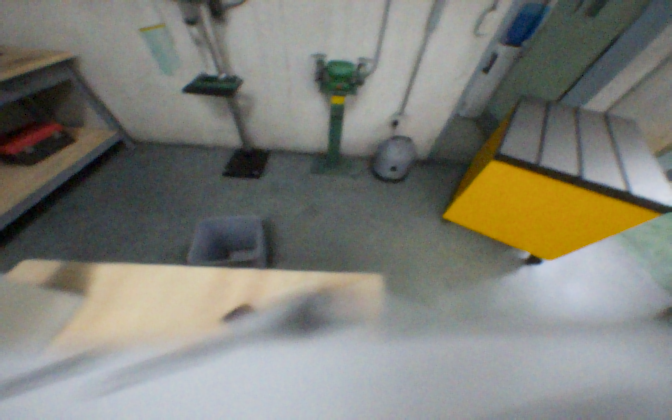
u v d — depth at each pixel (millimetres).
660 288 1607
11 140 1561
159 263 1452
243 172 2043
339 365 52
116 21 1488
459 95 1857
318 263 1538
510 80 2660
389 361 53
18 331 407
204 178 2025
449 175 2334
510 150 1212
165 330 493
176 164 2127
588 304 1483
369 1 1382
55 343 462
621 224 1149
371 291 587
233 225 1315
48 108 2024
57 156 1735
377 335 63
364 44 1570
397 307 1376
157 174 2015
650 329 1401
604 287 1578
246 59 1663
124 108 2010
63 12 1454
